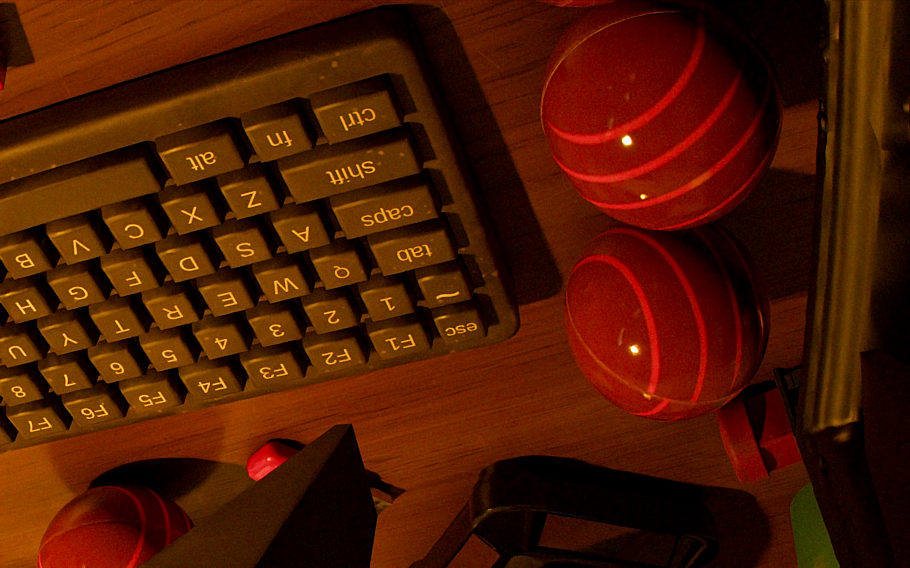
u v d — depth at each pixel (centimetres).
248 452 54.0
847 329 33.5
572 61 33.4
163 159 39.5
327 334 44.7
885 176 30.6
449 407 50.7
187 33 38.3
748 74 31.6
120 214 41.4
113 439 54.1
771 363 46.9
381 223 40.4
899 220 31.2
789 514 54.3
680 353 38.1
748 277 38.2
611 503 52.3
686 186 32.6
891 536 10.6
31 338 46.1
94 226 42.1
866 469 33.6
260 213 40.7
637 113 32.1
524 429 51.4
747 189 33.1
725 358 38.0
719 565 57.9
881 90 29.5
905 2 28.0
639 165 32.6
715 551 52.9
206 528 11.5
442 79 38.6
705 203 33.0
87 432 50.4
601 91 32.6
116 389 48.3
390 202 39.7
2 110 41.2
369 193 39.8
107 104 39.6
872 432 10.8
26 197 41.2
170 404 47.7
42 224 42.8
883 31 28.6
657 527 52.1
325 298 43.2
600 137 33.0
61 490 57.2
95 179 40.4
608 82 32.4
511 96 38.8
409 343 44.1
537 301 45.7
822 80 30.8
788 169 39.6
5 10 38.2
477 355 48.2
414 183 39.3
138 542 52.6
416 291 43.2
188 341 45.6
